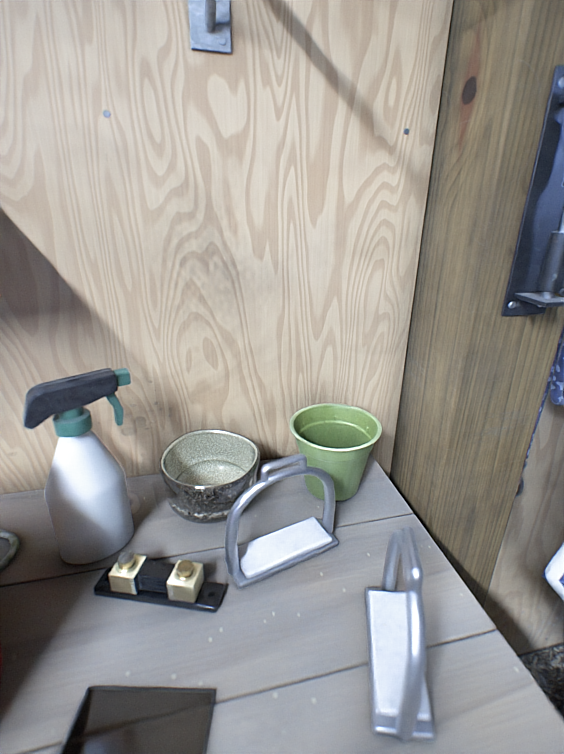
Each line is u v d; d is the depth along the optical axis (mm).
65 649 364
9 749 298
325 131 481
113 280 487
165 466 513
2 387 502
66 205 447
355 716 320
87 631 379
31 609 398
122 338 515
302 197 503
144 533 489
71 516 419
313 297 556
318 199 509
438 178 519
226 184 477
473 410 536
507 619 980
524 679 347
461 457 564
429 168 527
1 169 421
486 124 432
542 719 321
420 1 455
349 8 441
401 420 663
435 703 330
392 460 705
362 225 534
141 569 406
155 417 566
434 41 473
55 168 432
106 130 430
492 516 628
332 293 560
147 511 523
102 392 407
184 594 394
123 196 457
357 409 580
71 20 391
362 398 637
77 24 393
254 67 441
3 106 403
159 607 402
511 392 541
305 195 503
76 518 421
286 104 461
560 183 439
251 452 543
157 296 506
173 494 473
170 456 530
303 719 318
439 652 367
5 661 354
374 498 553
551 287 443
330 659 360
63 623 386
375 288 573
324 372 604
